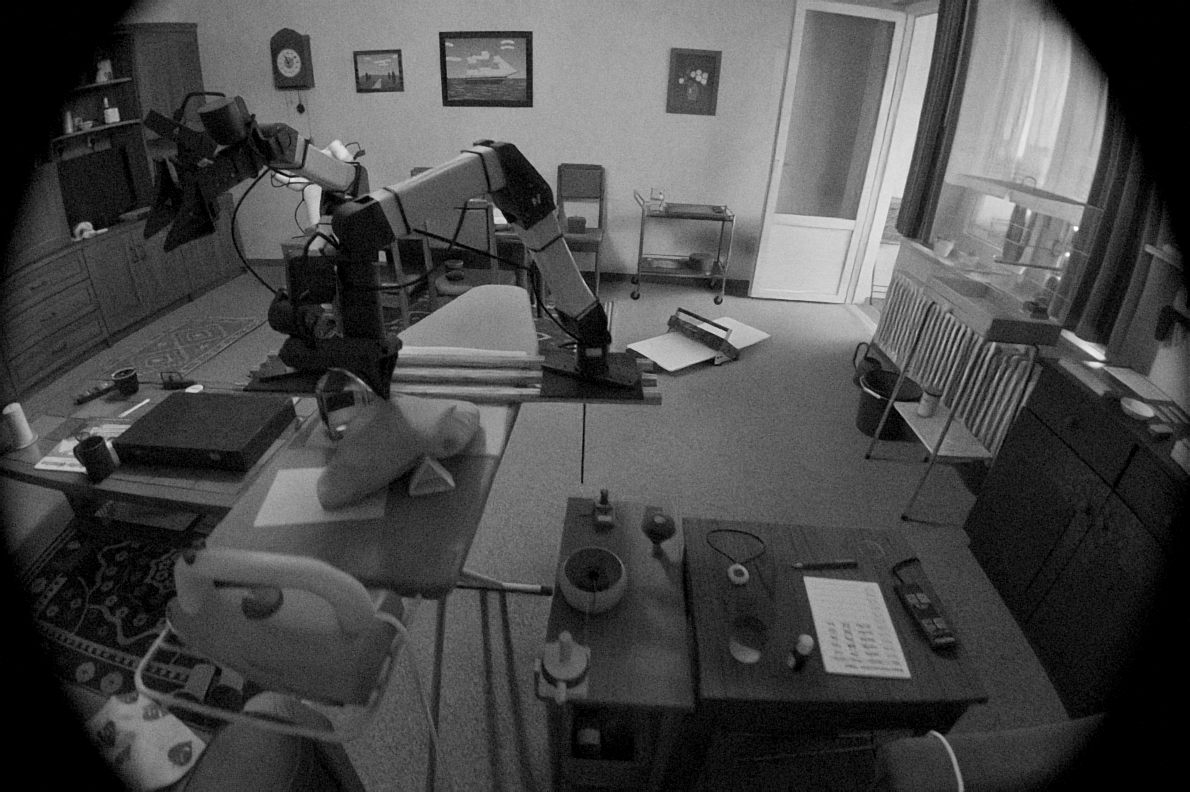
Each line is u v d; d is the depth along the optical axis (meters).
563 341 3.424
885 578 1.019
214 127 0.707
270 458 1.406
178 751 0.792
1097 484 1.282
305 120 4.091
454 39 3.745
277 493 0.743
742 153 4.041
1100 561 1.233
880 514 2.076
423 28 3.722
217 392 1.695
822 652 0.868
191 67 3.570
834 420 2.700
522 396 0.986
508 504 2.059
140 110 3.181
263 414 1.462
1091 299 1.552
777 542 1.104
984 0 2.142
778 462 2.365
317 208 2.961
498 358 1.109
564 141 4.087
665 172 4.154
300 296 0.660
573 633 0.943
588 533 1.164
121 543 1.734
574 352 1.135
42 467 1.278
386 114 4.049
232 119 0.716
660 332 3.633
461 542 0.682
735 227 4.331
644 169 4.154
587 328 0.956
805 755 1.110
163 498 1.232
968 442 1.980
